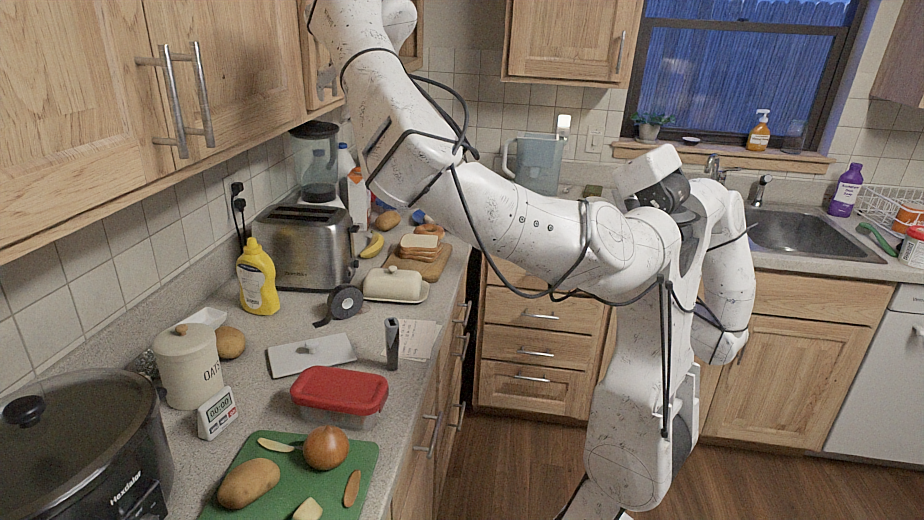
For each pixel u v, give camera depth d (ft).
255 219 4.385
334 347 3.804
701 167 7.364
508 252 2.112
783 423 6.570
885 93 6.350
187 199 4.136
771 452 7.158
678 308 2.821
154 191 2.339
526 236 2.070
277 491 2.686
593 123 7.328
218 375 3.306
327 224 4.349
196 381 3.161
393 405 3.344
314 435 2.782
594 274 2.220
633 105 7.435
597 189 7.222
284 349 3.757
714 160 6.671
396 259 5.095
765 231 7.150
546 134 7.075
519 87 7.271
